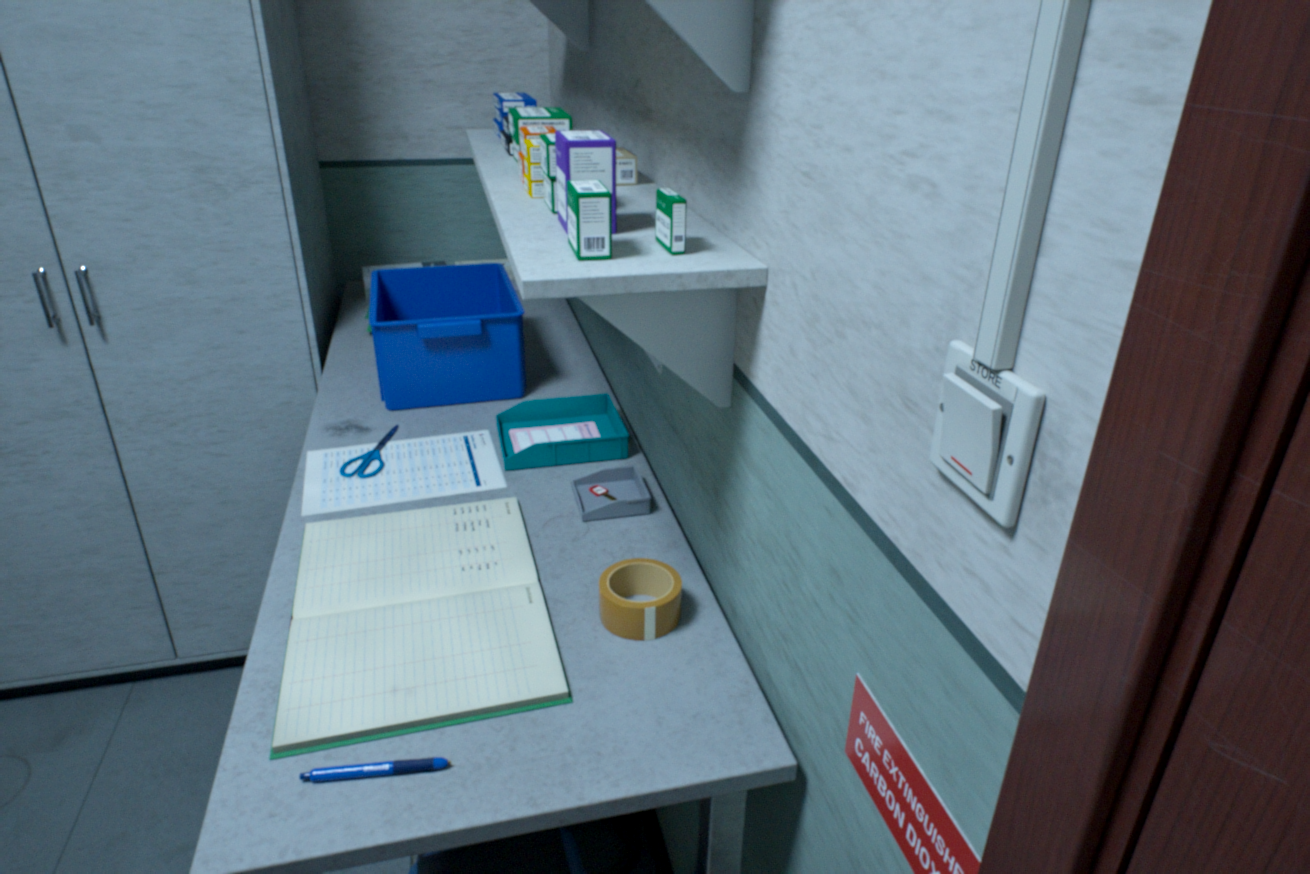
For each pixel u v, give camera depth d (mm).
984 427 487
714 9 800
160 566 1979
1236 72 316
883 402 635
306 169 1936
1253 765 355
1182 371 352
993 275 473
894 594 646
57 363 1738
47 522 1872
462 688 909
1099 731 420
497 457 1401
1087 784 432
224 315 1776
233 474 1927
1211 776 376
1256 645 349
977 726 553
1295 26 293
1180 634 385
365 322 1991
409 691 904
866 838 735
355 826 768
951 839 593
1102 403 419
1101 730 418
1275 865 349
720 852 926
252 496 1960
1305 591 326
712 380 969
